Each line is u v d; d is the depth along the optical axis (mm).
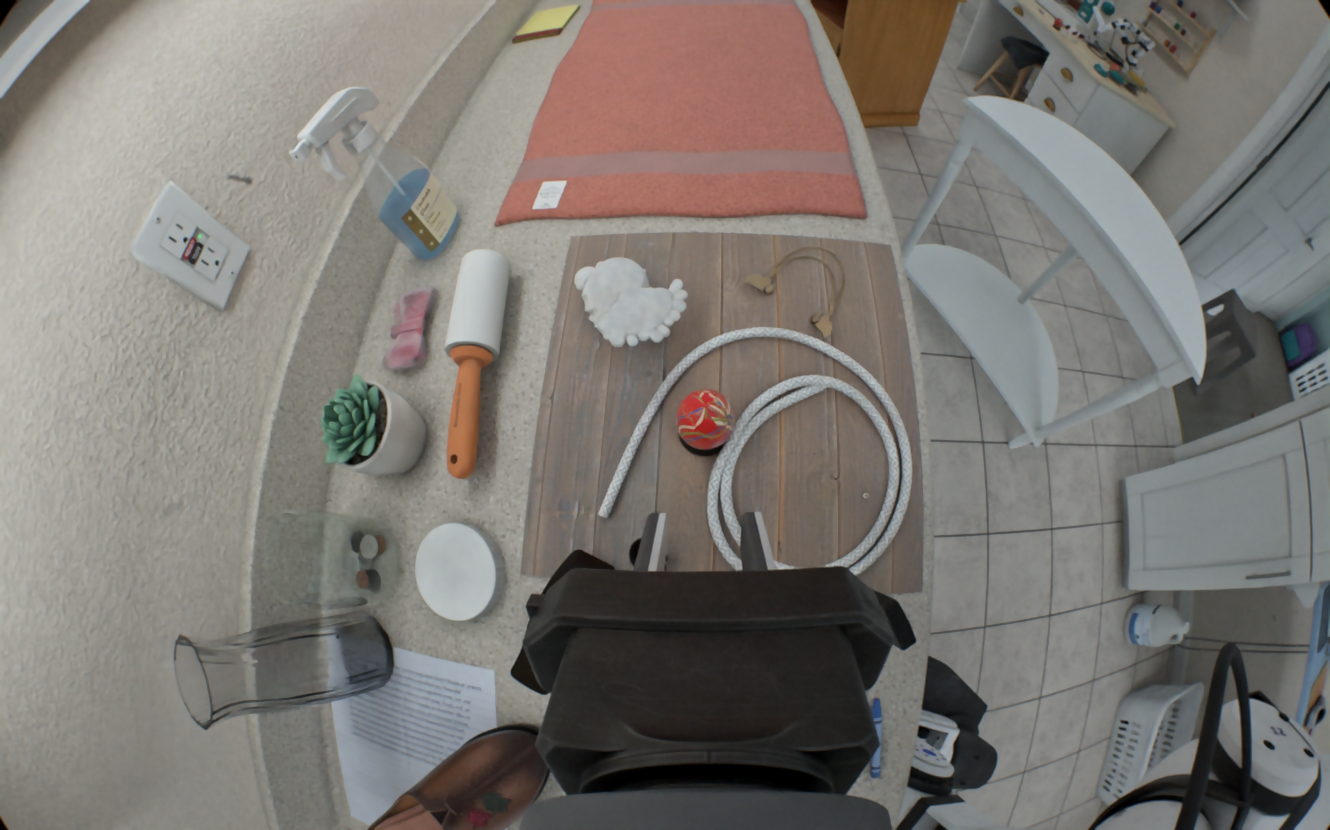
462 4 456
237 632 243
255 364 289
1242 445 463
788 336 364
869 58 1242
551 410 374
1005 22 1291
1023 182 649
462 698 311
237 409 270
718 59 503
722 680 97
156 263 161
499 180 469
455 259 439
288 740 248
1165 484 786
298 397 329
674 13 567
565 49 562
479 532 339
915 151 1546
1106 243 532
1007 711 929
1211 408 1039
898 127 1597
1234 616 532
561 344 391
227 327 251
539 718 303
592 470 356
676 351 377
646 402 367
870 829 50
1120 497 1051
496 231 443
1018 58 1228
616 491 342
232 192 222
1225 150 452
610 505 339
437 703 311
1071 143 584
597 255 415
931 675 877
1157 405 1108
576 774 86
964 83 1708
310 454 347
